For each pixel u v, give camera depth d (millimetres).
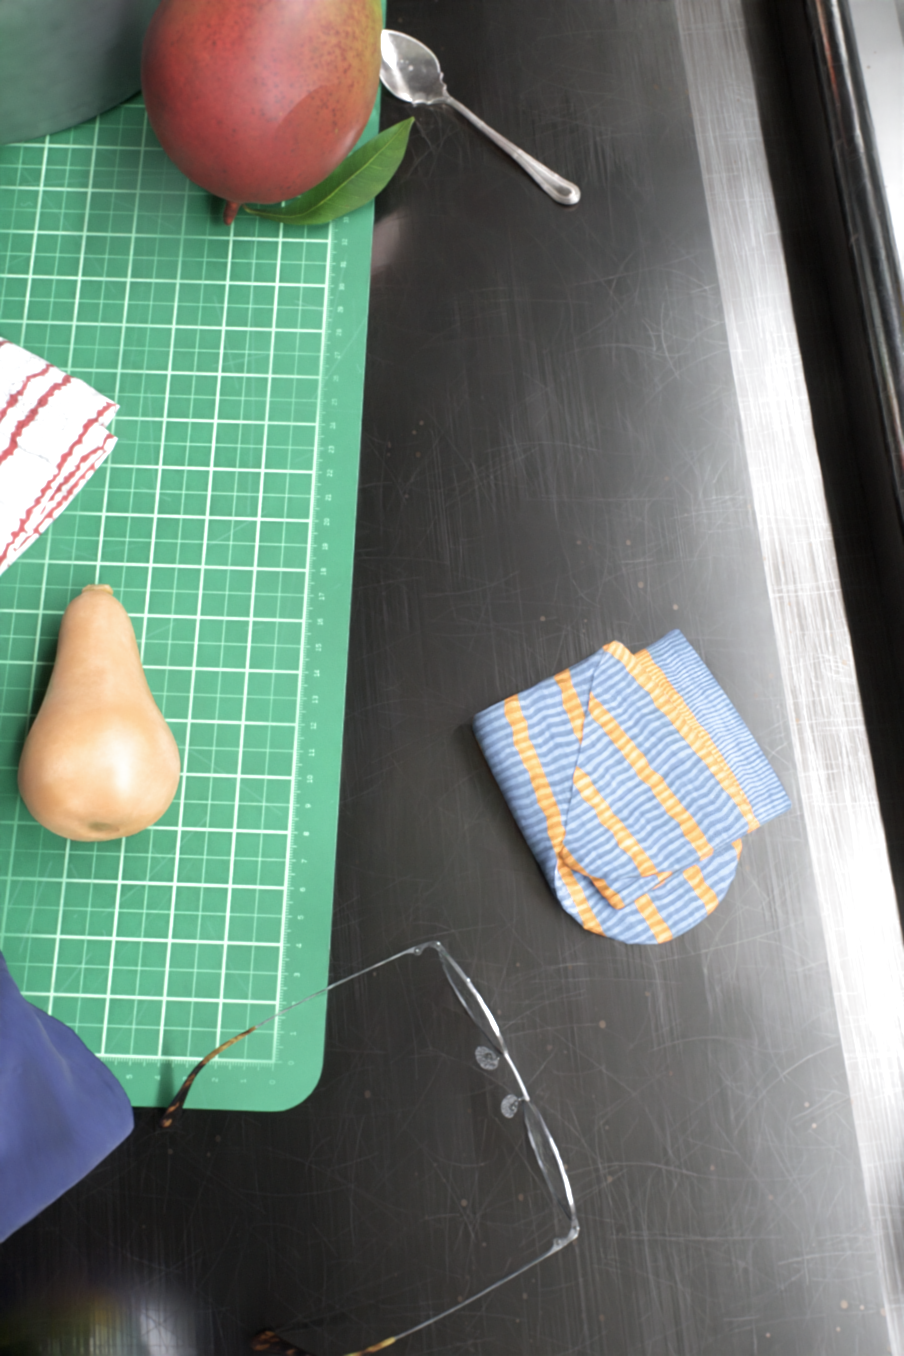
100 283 602
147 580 568
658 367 593
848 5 628
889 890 574
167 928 532
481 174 617
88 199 612
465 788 547
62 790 482
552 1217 507
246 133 533
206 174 553
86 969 528
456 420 587
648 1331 497
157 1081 518
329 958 531
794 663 599
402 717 555
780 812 541
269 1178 511
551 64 631
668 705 538
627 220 610
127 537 572
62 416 566
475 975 529
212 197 612
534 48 633
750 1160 512
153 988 526
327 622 562
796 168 660
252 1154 513
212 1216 508
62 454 564
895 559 586
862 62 625
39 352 594
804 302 643
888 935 570
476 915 535
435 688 558
